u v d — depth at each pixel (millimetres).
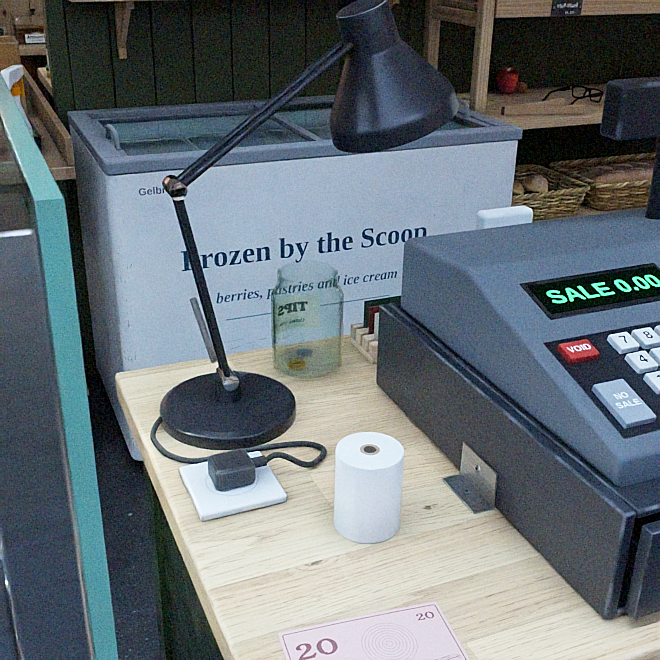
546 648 669
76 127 2426
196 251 873
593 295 825
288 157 2212
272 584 729
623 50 3242
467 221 2501
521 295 814
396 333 965
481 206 2499
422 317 934
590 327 789
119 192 2082
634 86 910
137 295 2204
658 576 669
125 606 1971
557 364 743
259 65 2760
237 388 954
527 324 781
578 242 917
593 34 3164
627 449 674
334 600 713
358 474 748
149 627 1914
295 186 2251
